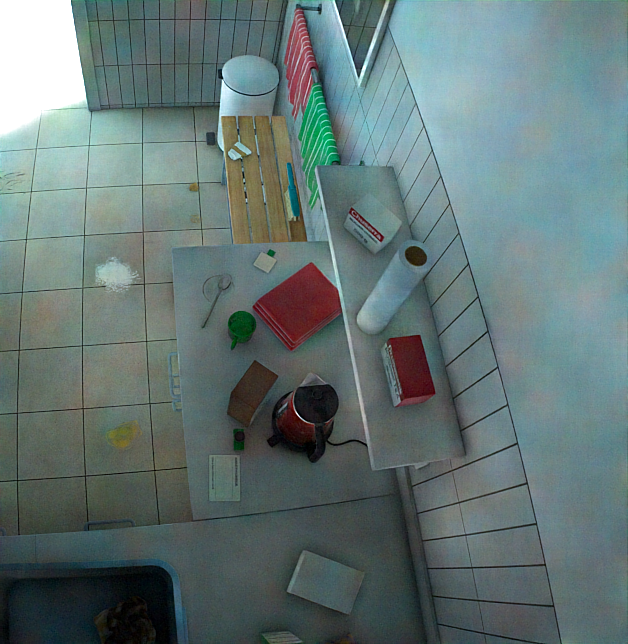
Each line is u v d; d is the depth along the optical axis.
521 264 0.974
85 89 2.889
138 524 2.241
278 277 1.799
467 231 1.156
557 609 0.892
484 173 1.067
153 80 2.945
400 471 1.576
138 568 1.253
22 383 2.378
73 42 3.256
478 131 1.071
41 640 1.252
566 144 0.818
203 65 2.911
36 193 2.772
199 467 1.518
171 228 2.831
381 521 1.547
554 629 0.895
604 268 0.765
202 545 1.435
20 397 2.352
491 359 1.095
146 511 2.269
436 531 1.385
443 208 1.248
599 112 0.736
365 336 1.287
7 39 3.184
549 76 0.834
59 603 1.299
